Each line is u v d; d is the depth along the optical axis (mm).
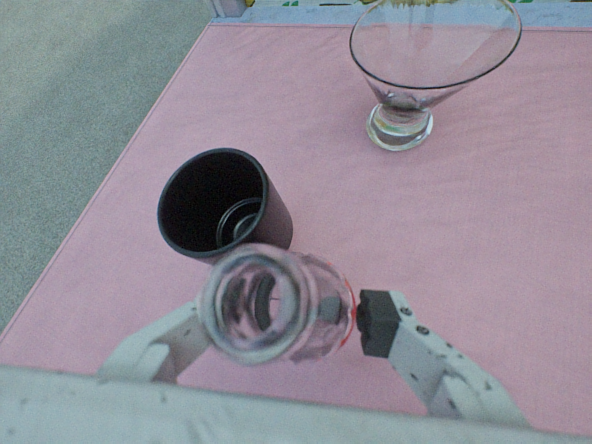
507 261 185
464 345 172
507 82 240
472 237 196
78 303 255
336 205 232
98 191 310
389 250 206
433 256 197
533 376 158
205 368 204
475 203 205
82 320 247
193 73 357
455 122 236
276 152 271
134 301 242
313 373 186
